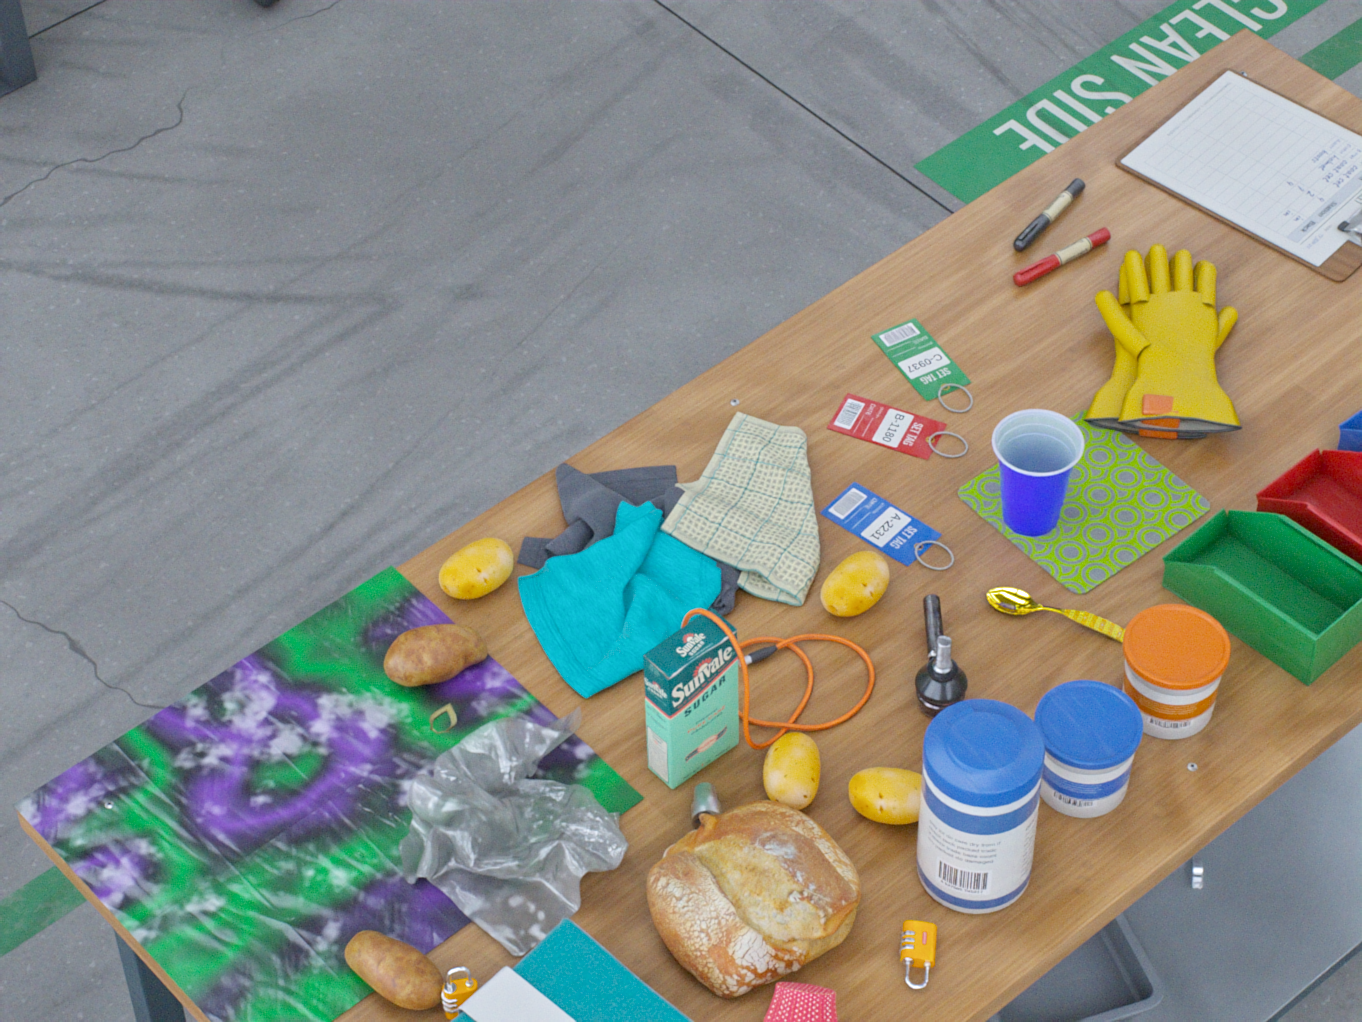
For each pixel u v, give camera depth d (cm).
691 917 287.4
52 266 485.0
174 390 466.2
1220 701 312.9
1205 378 337.9
